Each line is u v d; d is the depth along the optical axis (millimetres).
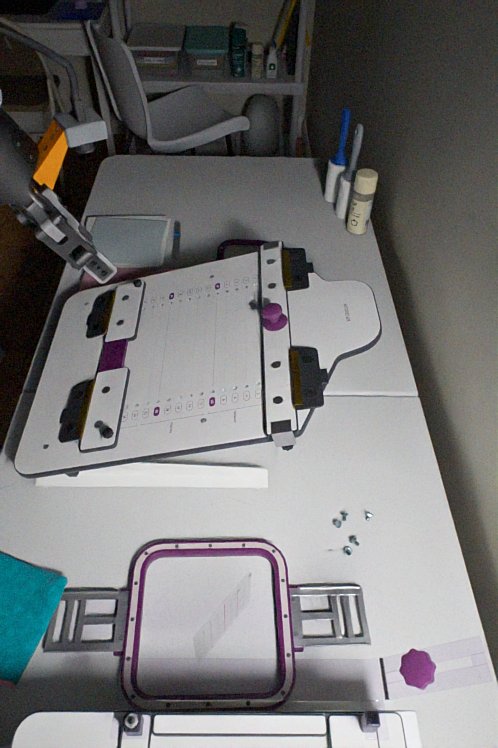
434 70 1109
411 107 1254
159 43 2665
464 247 953
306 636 761
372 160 1613
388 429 996
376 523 874
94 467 814
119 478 908
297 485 917
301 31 2553
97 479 906
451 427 1002
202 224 1418
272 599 793
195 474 911
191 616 776
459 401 967
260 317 921
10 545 840
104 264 541
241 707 689
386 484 921
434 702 710
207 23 2943
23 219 497
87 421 857
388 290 1255
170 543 831
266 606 786
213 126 2372
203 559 831
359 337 834
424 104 1167
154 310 1009
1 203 465
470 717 700
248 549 825
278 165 1627
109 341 971
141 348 949
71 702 704
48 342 1128
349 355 827
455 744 680
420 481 926
